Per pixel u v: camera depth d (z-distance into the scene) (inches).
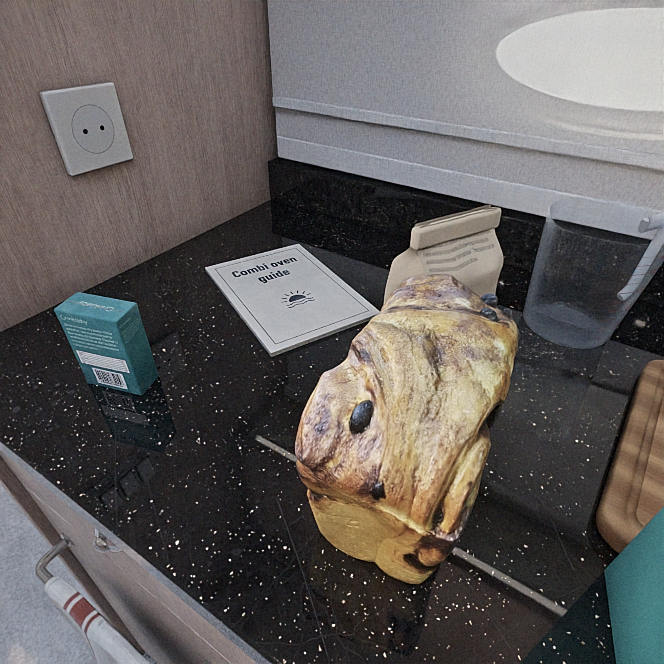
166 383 16.99
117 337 14.70
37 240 19.33
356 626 10.66
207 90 24.24
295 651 10.24
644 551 10.12
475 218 15.54
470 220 15.45
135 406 16.03
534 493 13.62
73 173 19.29
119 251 22.99
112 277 23.04
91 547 21.16
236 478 13.77
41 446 14.56
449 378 9.87
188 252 25.41
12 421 15.36
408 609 10.98
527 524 12.82
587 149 20.43
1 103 16.59
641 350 19.30
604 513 12.47
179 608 16.67
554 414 16.21
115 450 14.50
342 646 10.33
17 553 46.11
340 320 20.11
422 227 14.60
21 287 19.44
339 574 11.59
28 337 18.99
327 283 22.64
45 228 19.44
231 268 23.61
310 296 21.63
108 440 14.81
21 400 16.14
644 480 13.29
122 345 14.89
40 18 16.73
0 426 15.18
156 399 16.32
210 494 13.32
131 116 21.04
